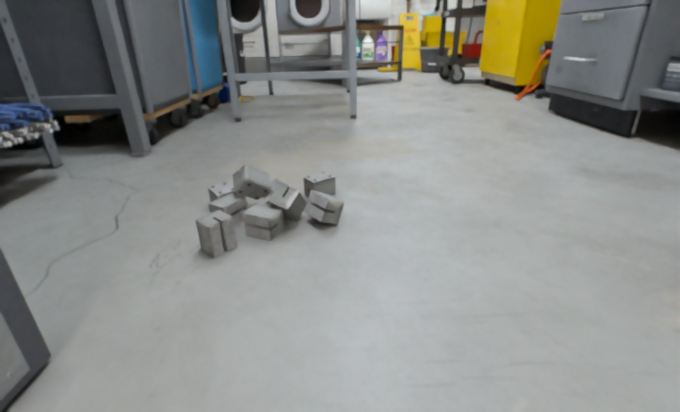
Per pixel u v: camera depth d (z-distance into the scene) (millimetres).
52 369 418
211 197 805
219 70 1987
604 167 996
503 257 605
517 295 516
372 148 1227
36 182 1003
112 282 569
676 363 404
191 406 371
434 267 584
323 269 587
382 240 666
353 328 465
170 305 516
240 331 466
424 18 4179
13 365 376
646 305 491
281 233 700
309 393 381
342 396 377
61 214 807
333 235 688
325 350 434
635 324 459
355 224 727
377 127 1516
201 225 617
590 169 984
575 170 980
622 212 745
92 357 433
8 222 776
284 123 1638
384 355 425
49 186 972
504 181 920
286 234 696
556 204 788
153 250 655
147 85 1216
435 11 4594
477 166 1030
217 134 1474
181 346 445
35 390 393
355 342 444
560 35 1527
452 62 2741
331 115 1783
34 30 1134
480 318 476
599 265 578
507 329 457
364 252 630
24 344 390
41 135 1104
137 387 393
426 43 4187
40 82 1199
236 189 733
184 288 551
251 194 757
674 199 796
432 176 966
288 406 368
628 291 518
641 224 697
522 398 370
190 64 1653
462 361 414
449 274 566
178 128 1599
